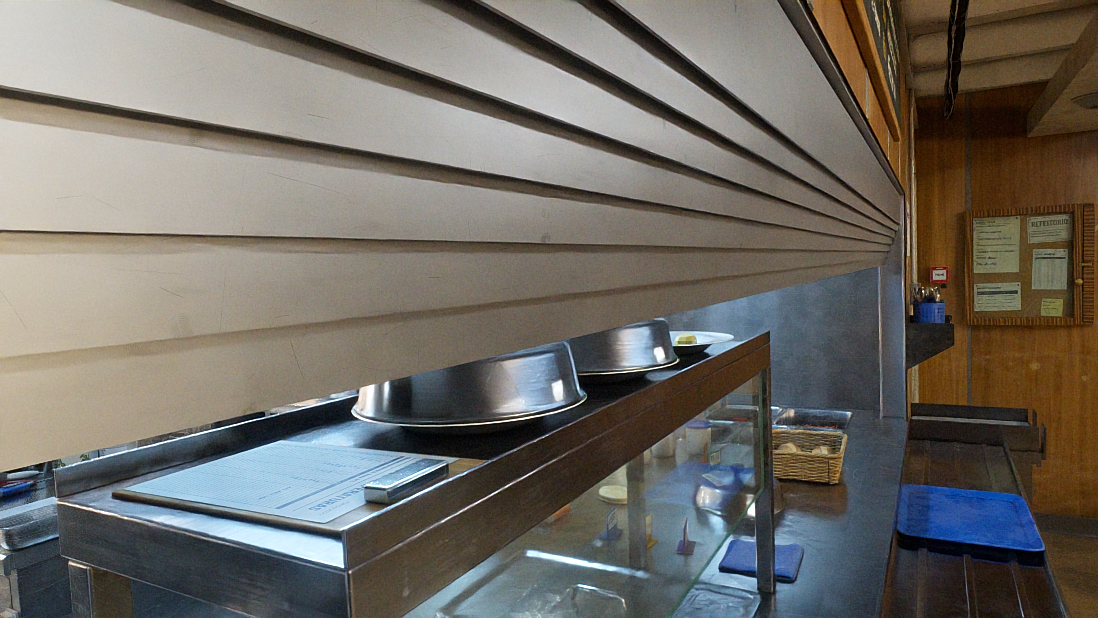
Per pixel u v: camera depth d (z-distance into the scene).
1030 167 3.603
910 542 1.683
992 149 3.678
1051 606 1.354
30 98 0.130
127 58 0.137
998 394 3.749
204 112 0.152
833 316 2.808
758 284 0.745
